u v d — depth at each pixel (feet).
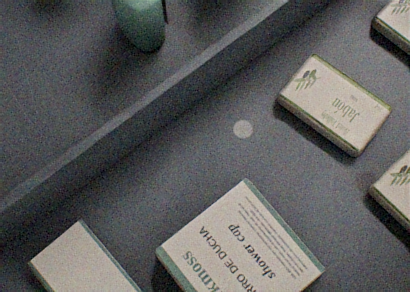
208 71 1.277
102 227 1.277
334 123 1.303
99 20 1.435
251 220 1.218
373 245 1.257
